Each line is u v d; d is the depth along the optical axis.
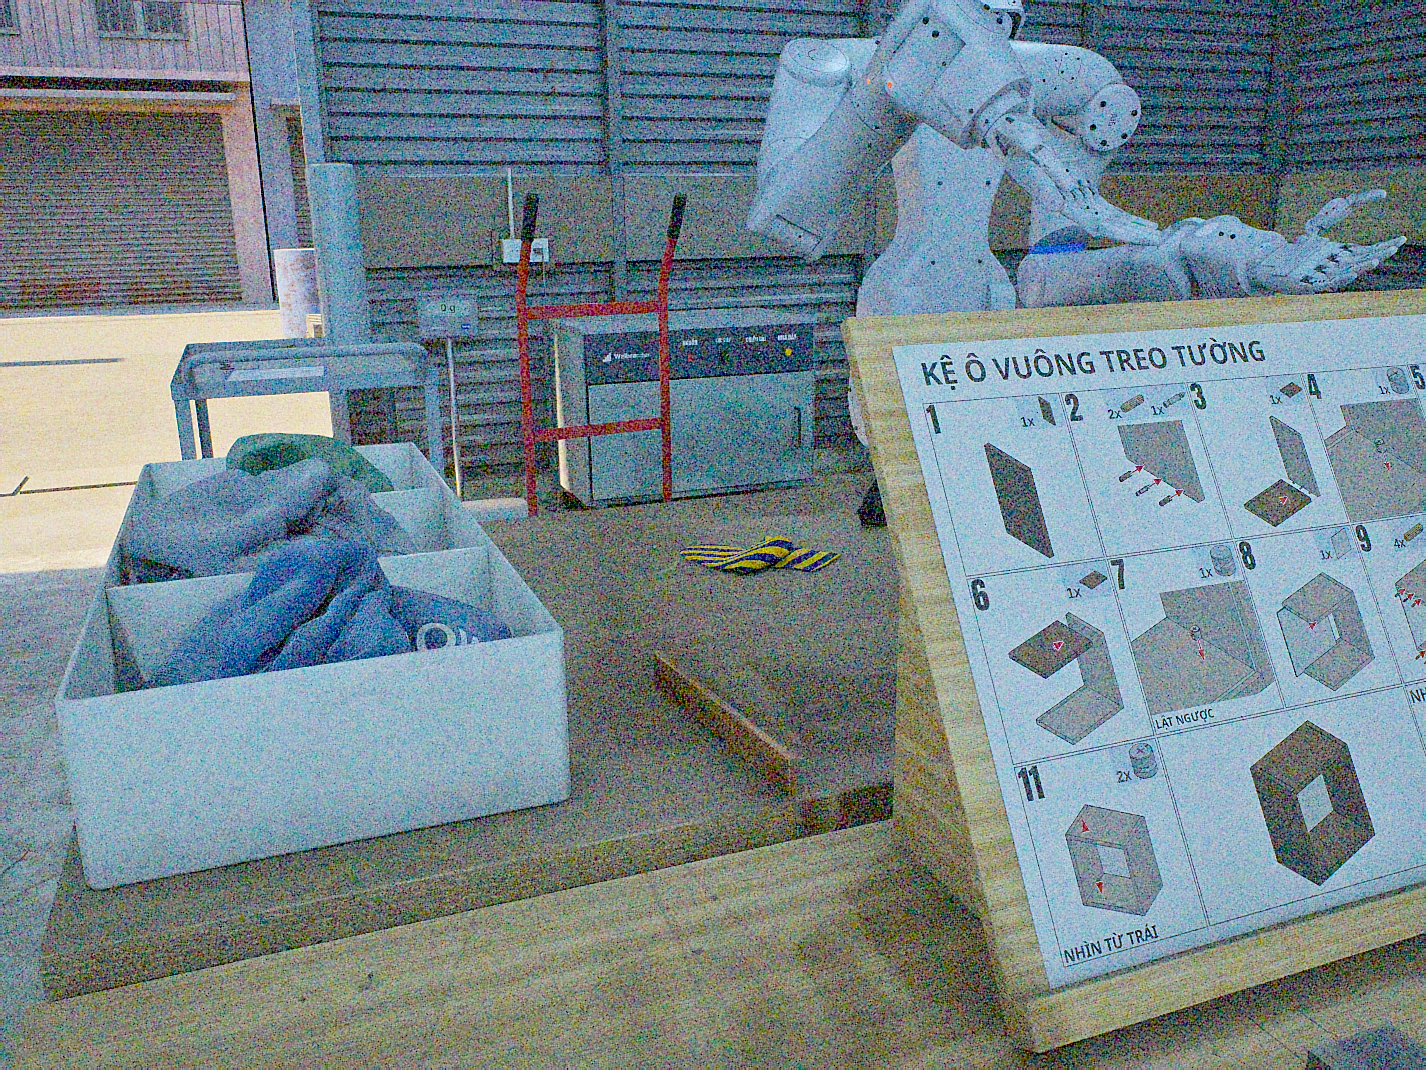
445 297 4.299
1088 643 0.559
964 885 0.603
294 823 0.657
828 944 0.575
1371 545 0.632
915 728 0.633
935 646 0.534
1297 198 5.644
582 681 0.903
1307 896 0.558
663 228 4.675
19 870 2.121
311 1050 0.507
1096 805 0.536
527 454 2.896
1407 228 5.130
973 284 1.691
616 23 4.420
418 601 0.752
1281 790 0.570
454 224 4.383
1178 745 0.559
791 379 4.354
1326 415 0.648
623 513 1.410
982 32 1.018
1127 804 0.541
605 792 0.729
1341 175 5.407
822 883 0.627
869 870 0.639
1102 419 0.599
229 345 3.279
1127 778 0.545
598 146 4.605
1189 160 5.603
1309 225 1.397
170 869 0.638
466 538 0.979
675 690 0.858
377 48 4.238
